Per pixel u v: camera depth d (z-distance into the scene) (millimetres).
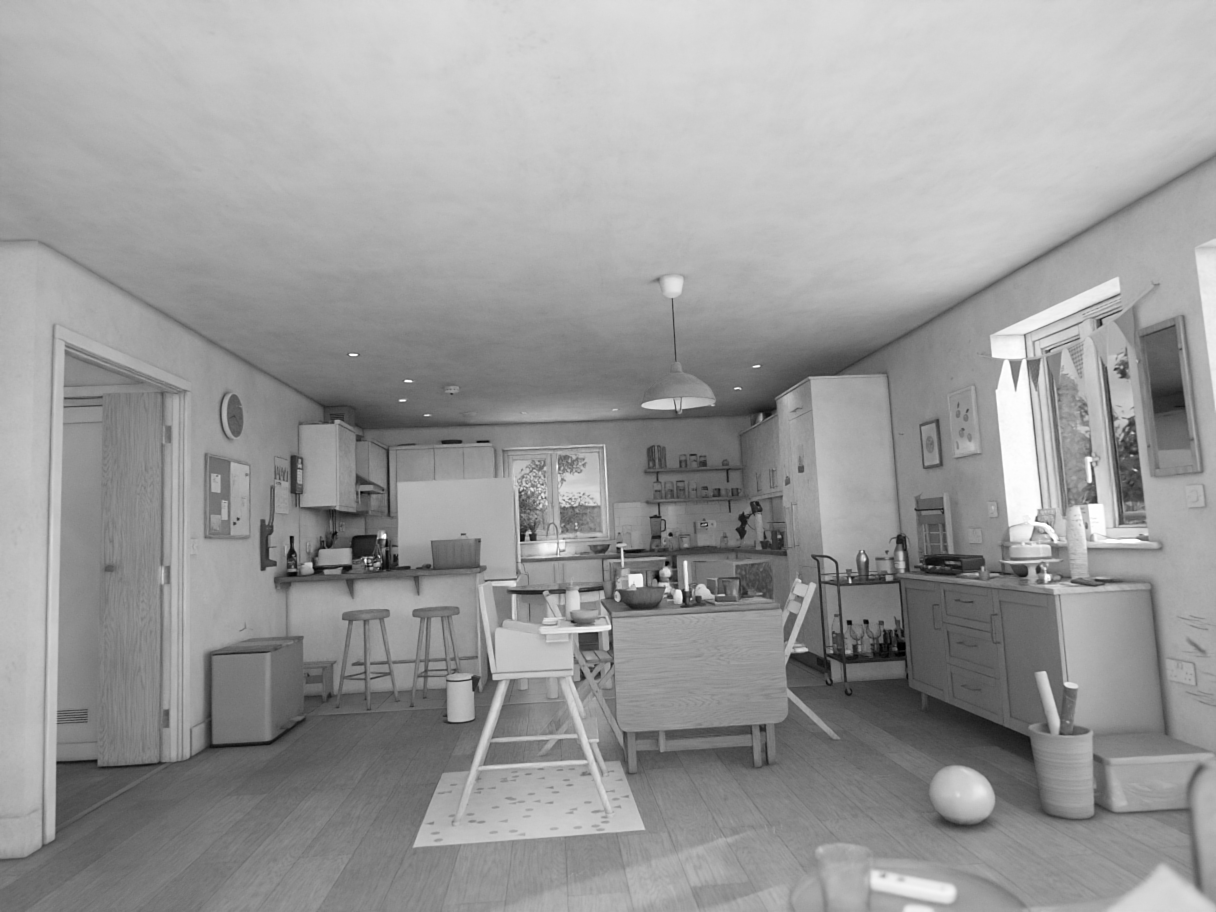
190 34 1996
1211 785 854
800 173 2958
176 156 2609
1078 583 3365
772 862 2657
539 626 3642
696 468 8858
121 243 3310
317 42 2055
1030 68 2323
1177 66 2341
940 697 4350
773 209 3283
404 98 2336
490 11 1968
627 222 3351
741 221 3396
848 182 3054
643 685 3687
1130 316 3393
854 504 5785
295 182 2839
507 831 3047
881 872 1306
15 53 2032
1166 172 3082
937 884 1252
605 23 2036
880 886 1274
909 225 3527
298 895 2565
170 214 3052
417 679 6121
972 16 2070
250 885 2657
